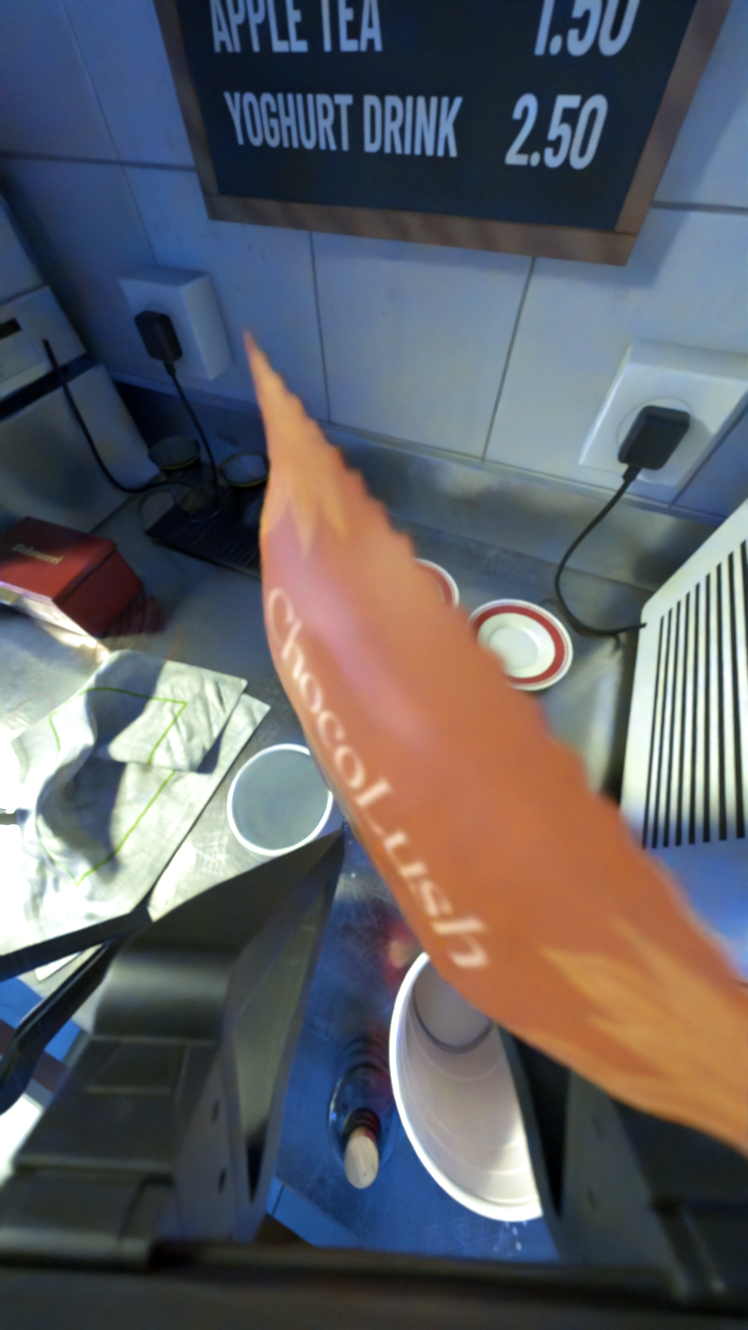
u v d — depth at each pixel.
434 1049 0.255
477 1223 0.224
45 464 0.458
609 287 0.295
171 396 0.539
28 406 0.426
